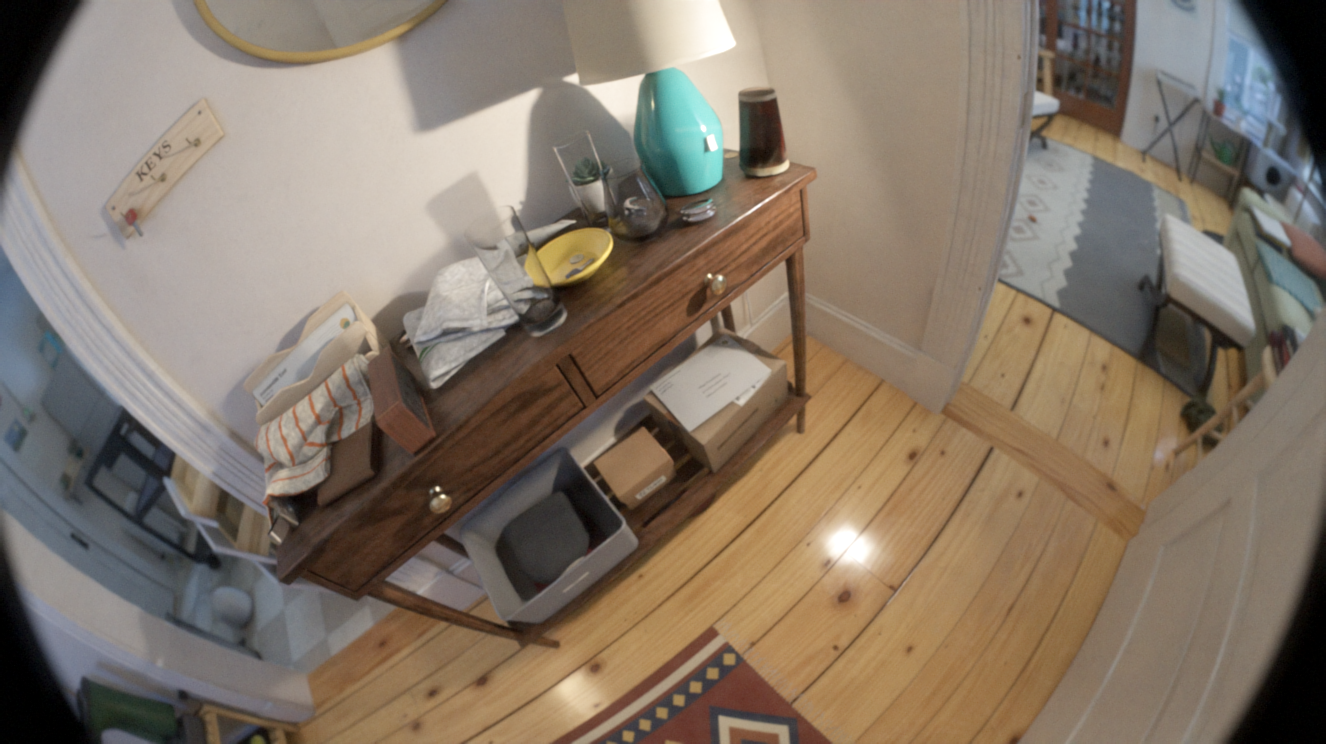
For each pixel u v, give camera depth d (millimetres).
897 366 1200
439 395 513
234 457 525
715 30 462
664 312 615
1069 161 1828
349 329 536
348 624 1143
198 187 342
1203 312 611
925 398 1155
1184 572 327
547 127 680
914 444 1115
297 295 533
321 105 425
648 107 579
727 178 692
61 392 820
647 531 979
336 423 505
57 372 774
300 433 474
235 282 447
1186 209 1228
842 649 821
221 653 684
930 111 647
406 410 419
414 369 572
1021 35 382
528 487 1016
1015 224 1581
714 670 871
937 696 658
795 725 725
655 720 811
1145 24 1012
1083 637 568
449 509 533
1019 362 1152
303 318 556
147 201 276
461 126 587
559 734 822
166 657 449
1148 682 244
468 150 616
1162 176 1487
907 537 952
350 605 1199
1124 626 430
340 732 835
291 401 510
